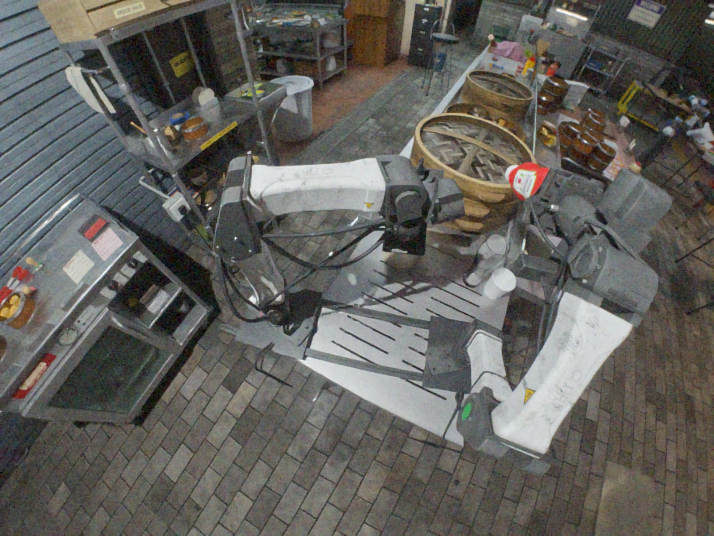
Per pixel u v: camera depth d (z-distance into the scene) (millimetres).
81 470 1036
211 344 1506
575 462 1133
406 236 467
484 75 1470
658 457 1083
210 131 1110
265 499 1081
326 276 1772
